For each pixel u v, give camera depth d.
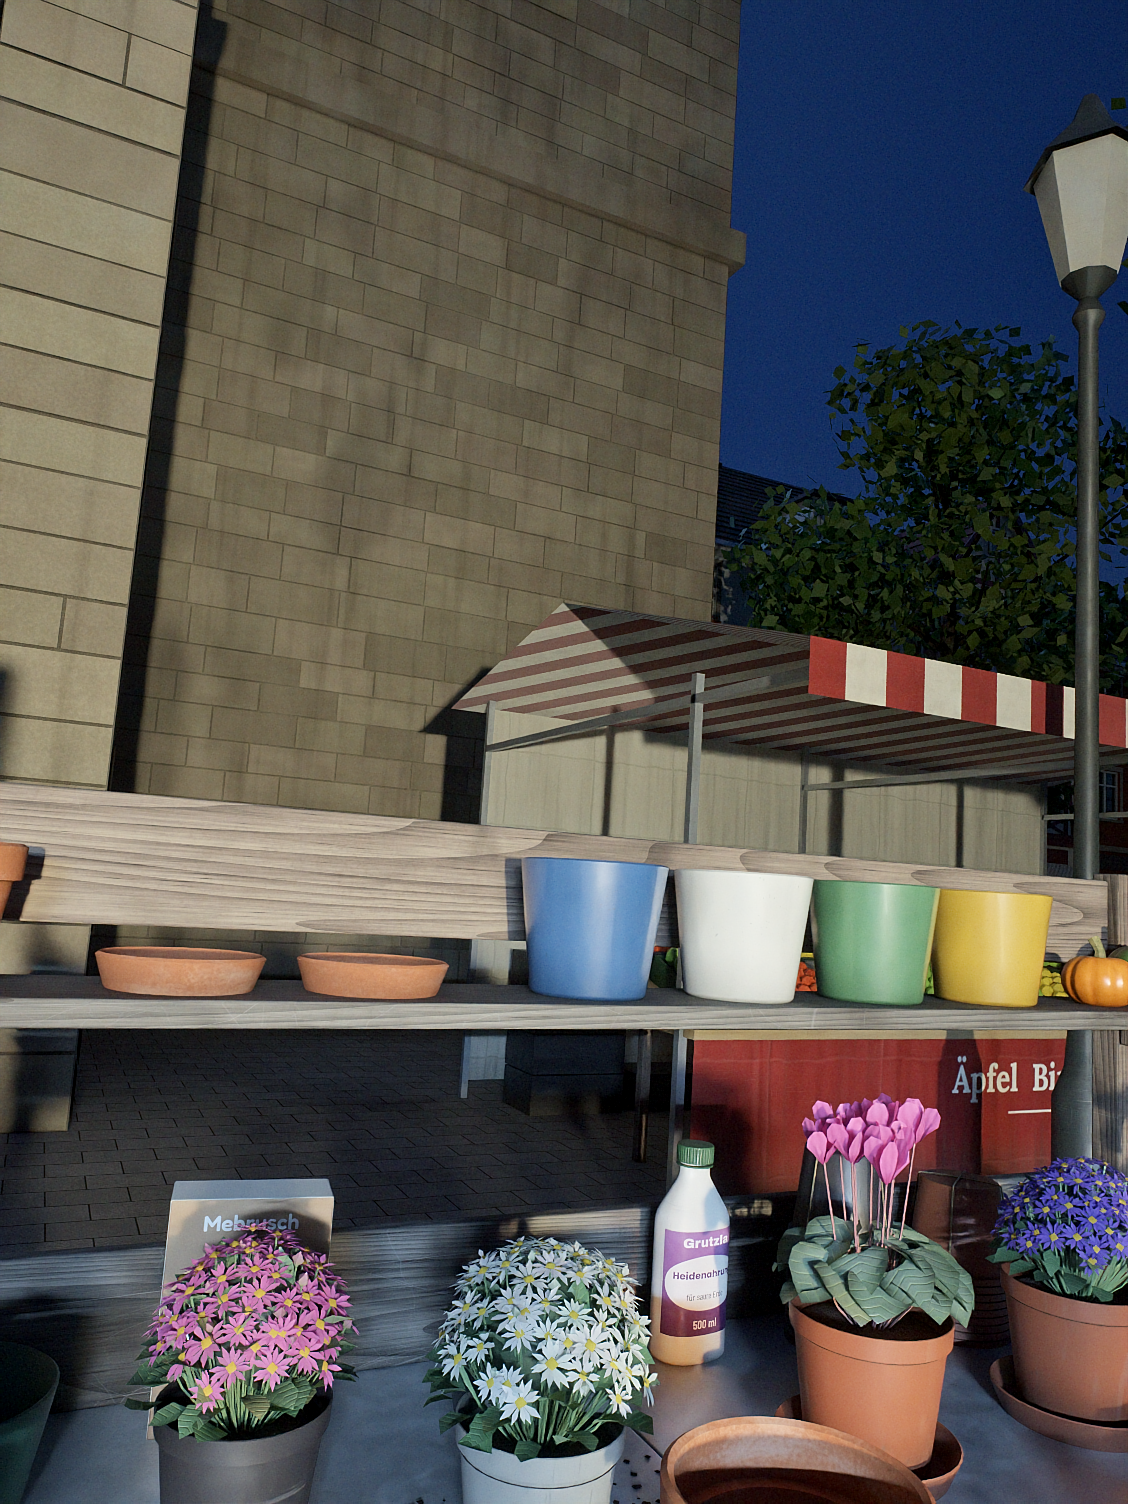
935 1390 0.809
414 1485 0.768
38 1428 0.689
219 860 0.921
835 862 1.217
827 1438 0.620
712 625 4.608
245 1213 0.840
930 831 8.346
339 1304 0.680
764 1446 0.627
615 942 0.913
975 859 8.533
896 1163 0.832
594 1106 6.251
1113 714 4.261
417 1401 0.892
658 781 7.290
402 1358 0.955
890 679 3.756
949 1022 1.048
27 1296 0.831
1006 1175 1.306
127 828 0.891
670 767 7.342
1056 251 4.070
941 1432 0.858
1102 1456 0.874
